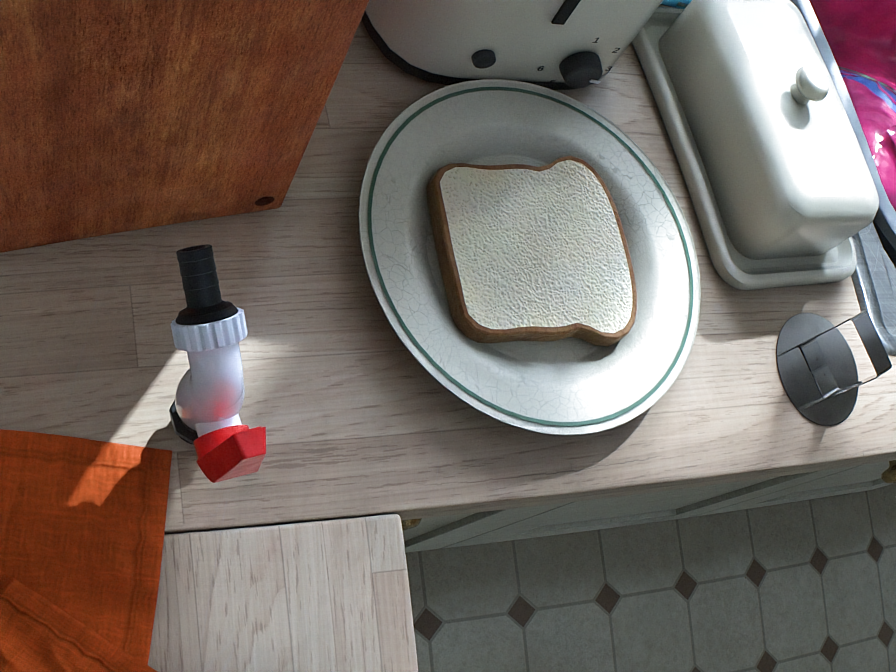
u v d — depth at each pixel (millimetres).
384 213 464
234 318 367
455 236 459
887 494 1361
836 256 474
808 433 456
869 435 455
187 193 450
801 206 420
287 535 445
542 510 885
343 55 350
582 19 428
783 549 1342
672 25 488
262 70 354
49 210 442
